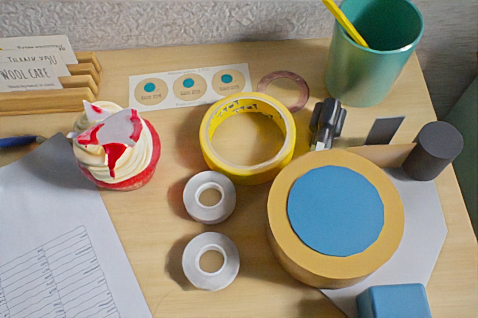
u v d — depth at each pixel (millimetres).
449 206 387
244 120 435
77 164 407
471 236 373
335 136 412
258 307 349
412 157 379
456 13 469
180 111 442
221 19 457
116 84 461
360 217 326
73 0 423
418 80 454
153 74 465
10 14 434
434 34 498
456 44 516
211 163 392
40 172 409
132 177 359
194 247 360
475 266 361
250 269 364
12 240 379
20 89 428
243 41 490
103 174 348
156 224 385
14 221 387
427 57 535
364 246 317
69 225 385
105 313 348
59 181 405
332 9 355
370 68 378
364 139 422
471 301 348
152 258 370
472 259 364
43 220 387
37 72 412
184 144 423
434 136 362
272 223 329
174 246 375
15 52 411
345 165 351
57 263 368
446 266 361
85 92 419
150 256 371
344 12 401
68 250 374
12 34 459
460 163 599
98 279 361
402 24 404
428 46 516
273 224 329
